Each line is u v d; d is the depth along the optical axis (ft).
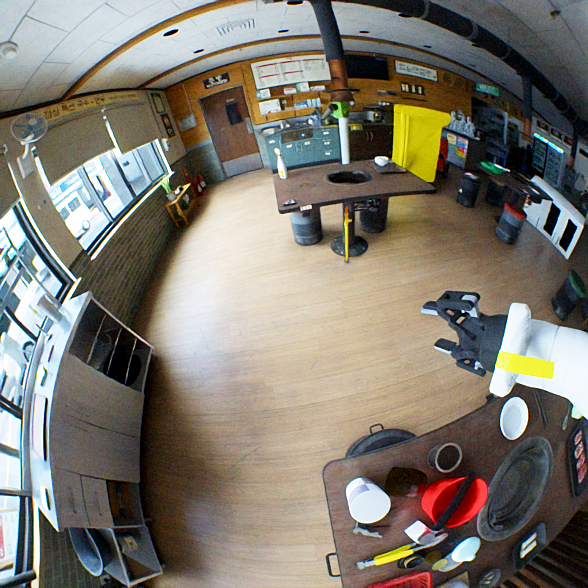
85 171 4.094
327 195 4.316
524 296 4.129
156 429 3.762
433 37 2.407
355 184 4.528
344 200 4.137
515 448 0.892
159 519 2.172
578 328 2.516
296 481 2.900
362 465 1.333
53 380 1.762
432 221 6.983
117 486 2.124
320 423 3.572
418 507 0.944
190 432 3.704
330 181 4.835
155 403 4.211
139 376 4.263
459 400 3.190
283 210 4.168
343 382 4.022
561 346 0.270
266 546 1.961
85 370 2.584
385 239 6.647
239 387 4.297
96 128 3.725
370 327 4.713
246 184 12.586
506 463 0.841
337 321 4.981
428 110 5.379
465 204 7.411
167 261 8.213
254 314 5.540
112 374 3.724
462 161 10.335
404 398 3.546
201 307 6.045
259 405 3.979
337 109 8.409
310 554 1.770
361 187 4.393
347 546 0.828
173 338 5.456
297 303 5.535
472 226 6.495
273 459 3.228
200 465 3.212
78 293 4.020
